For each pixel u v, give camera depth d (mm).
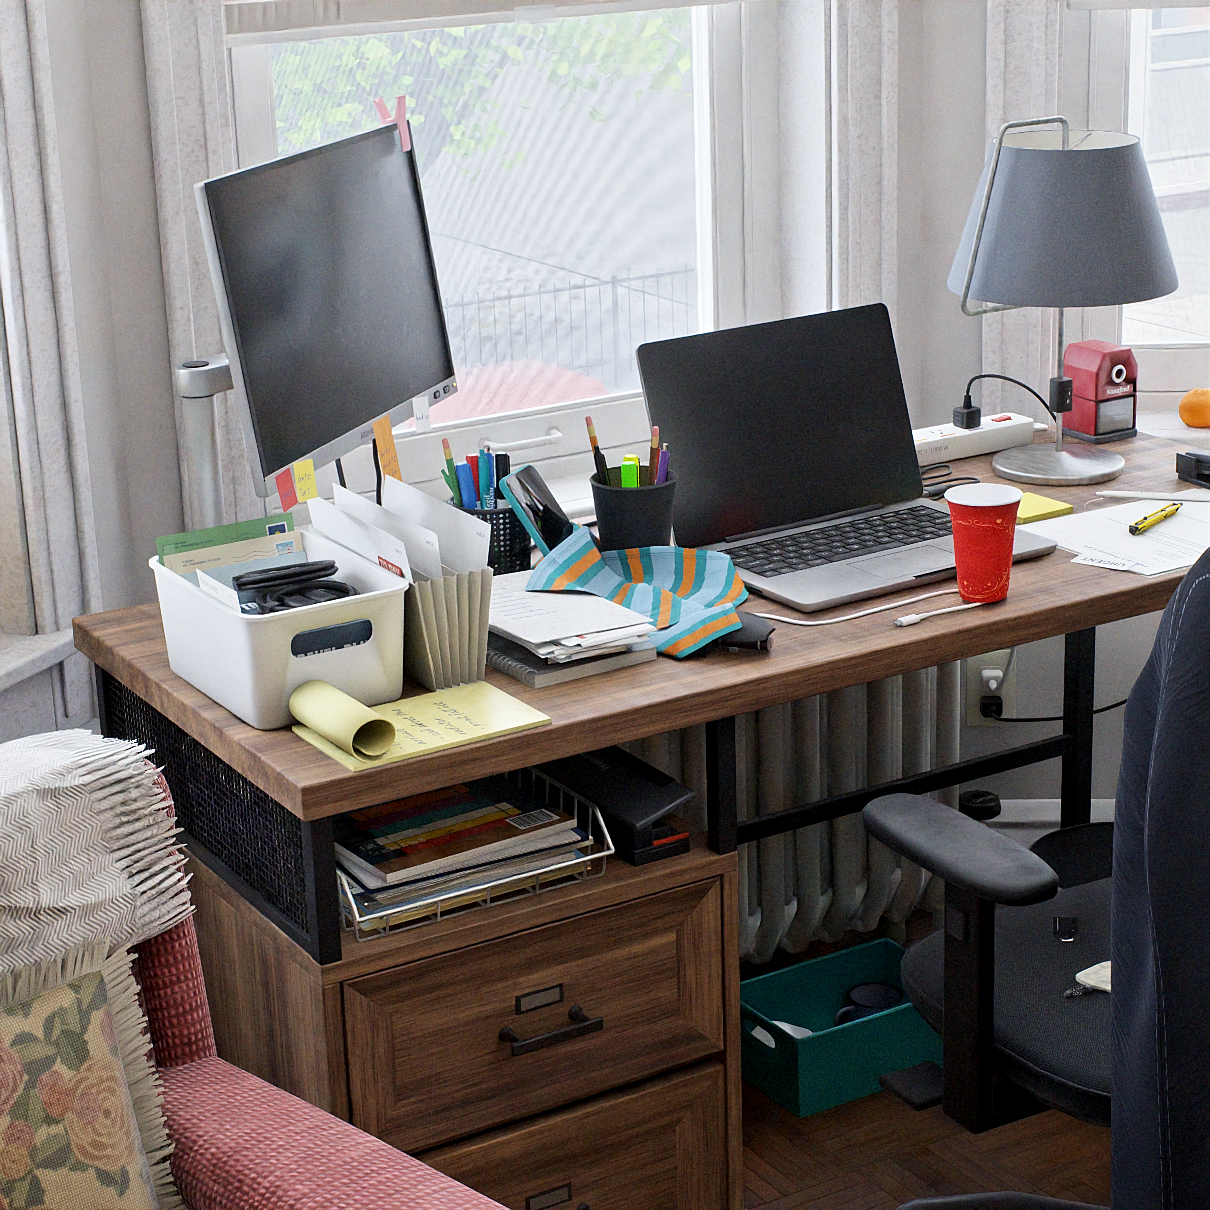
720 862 2520
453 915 2401
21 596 2794
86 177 2814
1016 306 3038
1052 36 3337
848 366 2946
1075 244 2939
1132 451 3209
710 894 2526
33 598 2804
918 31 3357
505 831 2448
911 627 2588
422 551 2452
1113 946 2186
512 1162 2484
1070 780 3479
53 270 2744
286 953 2381
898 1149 3077
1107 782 3664
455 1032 2415
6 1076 1933
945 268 3454
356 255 2619
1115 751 3649
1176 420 3543
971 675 3622
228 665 2384
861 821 3443
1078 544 2833
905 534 2854
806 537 2853
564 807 2606
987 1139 3093
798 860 3335
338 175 2593
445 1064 2418
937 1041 3239
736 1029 2584
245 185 2423
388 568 2449
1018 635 2623
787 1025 3262
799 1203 2969
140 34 2820
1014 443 3233
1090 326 3576
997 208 2983
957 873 2298
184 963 2120
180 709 2464
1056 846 3259
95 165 2827
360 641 2396
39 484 2765
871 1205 2960
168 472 2965
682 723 2429
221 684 2412
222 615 2366
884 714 3329
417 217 2751
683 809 3358
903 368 3482
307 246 2526
